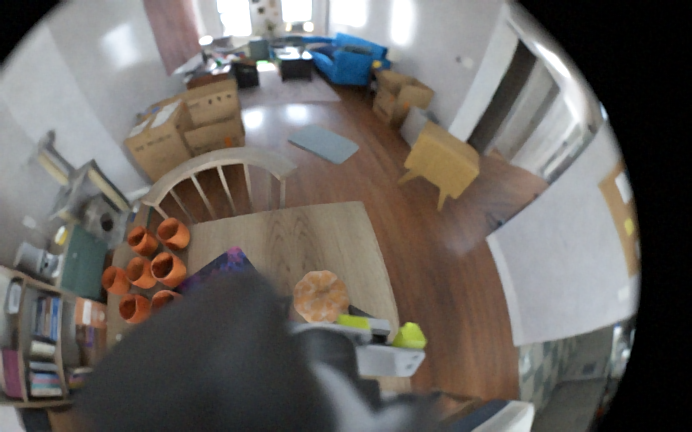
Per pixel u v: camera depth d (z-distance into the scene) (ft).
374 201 4.723
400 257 4.165
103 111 2.411
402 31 3.436
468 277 3.909
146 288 1.434
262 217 1.719
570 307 1.282
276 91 7.305
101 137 2.792
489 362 3.066
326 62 6.471
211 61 6.719
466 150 3.134
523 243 2.882
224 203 4.822
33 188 1.965
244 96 7.238
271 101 6.844
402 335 0.430
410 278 3.983
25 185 1.663
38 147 1.405
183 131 4.078
